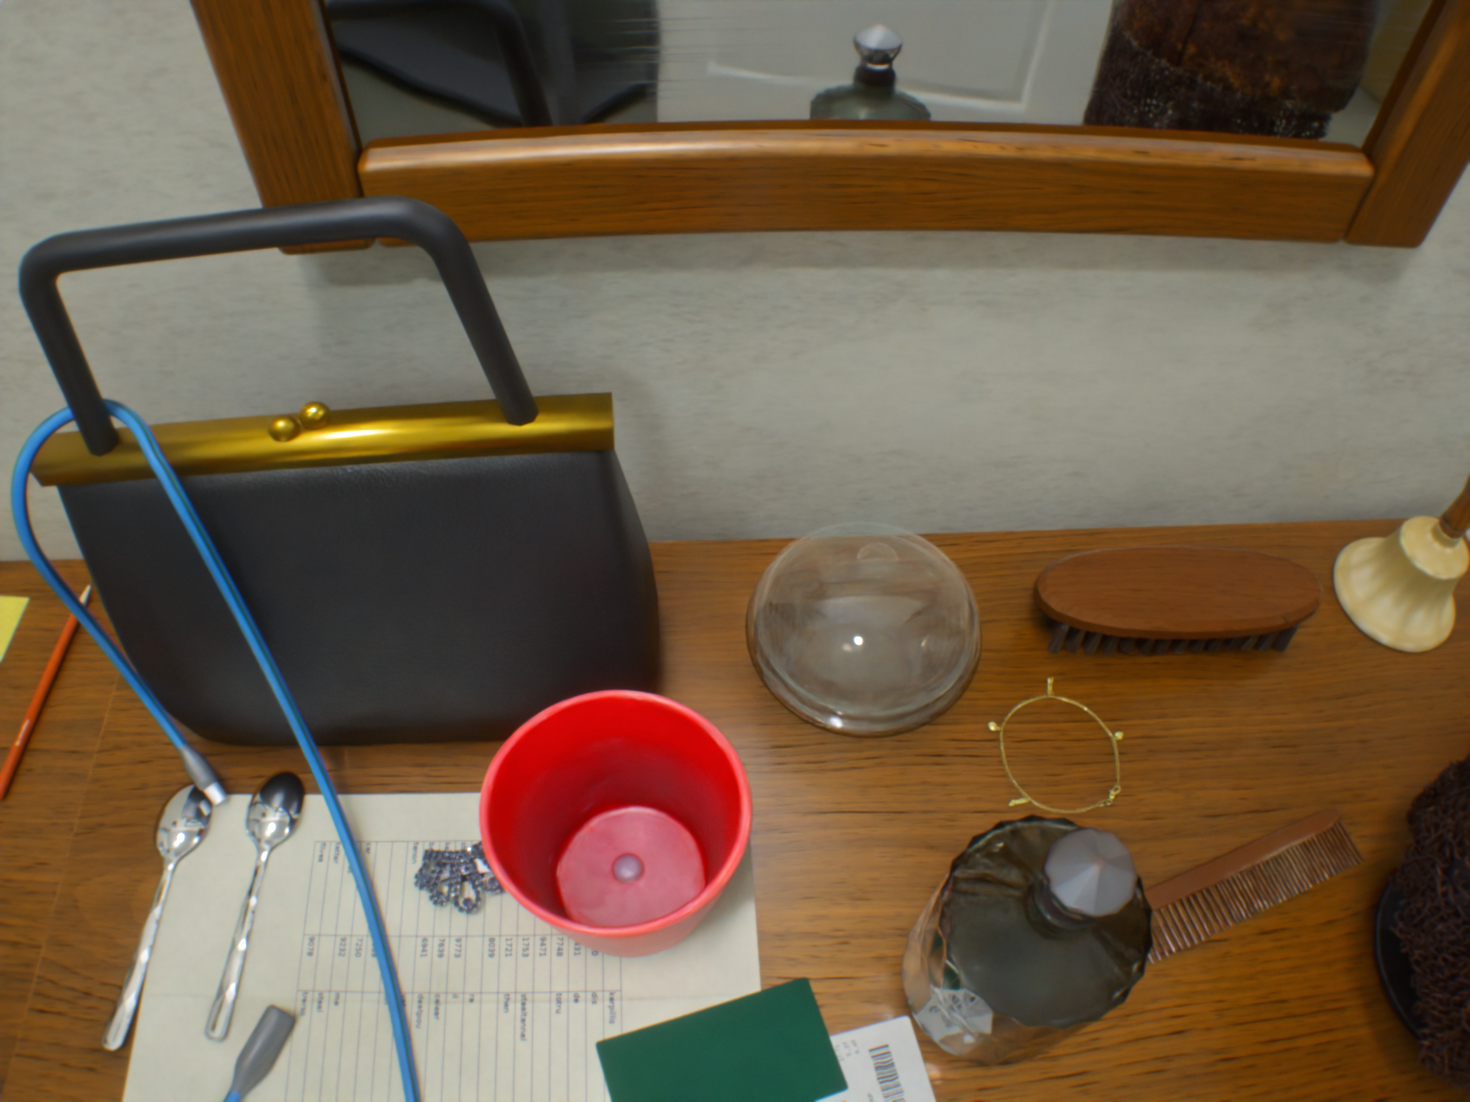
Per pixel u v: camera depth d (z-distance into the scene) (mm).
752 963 458
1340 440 575
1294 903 469
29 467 382
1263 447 578
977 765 518
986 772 516
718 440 557
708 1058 430
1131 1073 424
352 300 465
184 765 489
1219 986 446
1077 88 380
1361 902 468
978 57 370
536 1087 422
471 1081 423
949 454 574
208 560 405
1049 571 541
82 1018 429
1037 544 601
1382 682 543
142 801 497
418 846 489
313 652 454
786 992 450
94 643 577
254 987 443
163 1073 417
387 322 477
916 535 605
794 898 477
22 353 473
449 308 473
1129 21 356
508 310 476
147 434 383
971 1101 420
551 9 348
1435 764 512
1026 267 467
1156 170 398
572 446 405
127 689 537
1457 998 355
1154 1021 438
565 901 467
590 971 455
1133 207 413
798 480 587
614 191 401
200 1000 438
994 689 544
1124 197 409
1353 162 397
